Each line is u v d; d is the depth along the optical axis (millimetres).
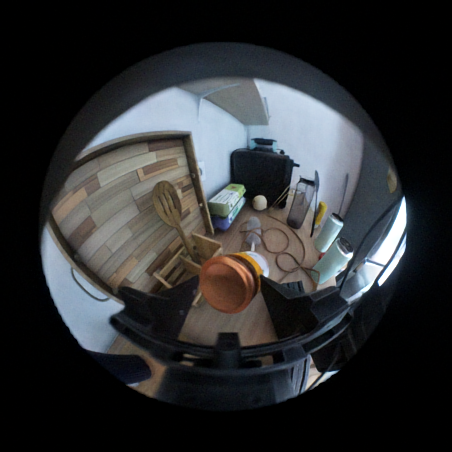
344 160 396
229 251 386
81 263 62
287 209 594
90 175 69
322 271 207
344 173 466
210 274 107
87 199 76
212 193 510
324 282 221
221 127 396
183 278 294
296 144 613
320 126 359
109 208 124
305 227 451
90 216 87
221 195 449
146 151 162
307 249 346
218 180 529
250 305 230
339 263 152
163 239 265
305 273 271
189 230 360
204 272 112
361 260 310
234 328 184
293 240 395
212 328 187
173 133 177
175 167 252
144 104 86
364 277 264
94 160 65
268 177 508
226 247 402
